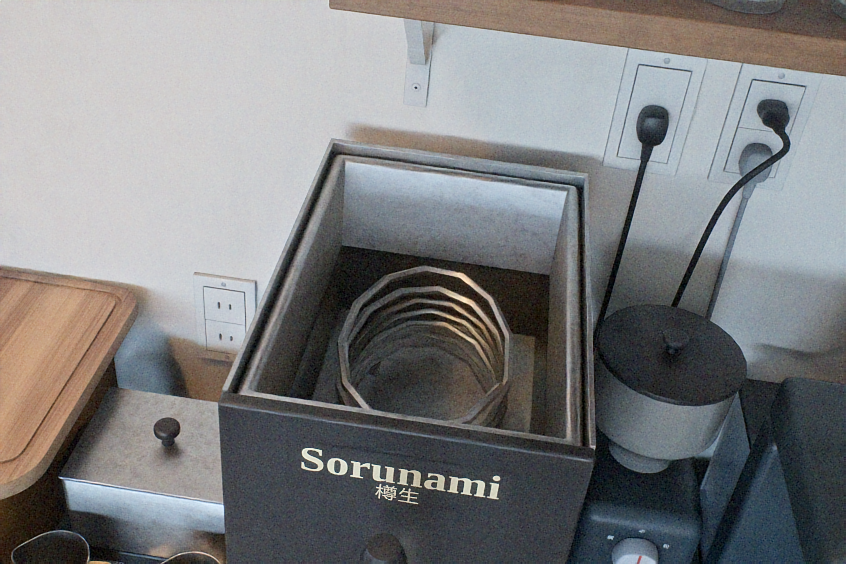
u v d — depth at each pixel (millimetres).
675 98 863
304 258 753
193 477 933
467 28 858
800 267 959
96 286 1070
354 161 882
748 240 948
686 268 977
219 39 894
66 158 993
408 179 885
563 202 878
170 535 950
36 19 905
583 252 793
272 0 865
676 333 811
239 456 632
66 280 1074
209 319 1087
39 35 915
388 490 633
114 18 895
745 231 943
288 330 719
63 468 928
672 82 855
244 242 1027
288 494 648
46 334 1000
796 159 892
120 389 1021
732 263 966
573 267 772
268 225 1010
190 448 963
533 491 617
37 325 1010
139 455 950
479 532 646
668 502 842
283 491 647
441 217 904
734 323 1009
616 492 846
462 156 887
